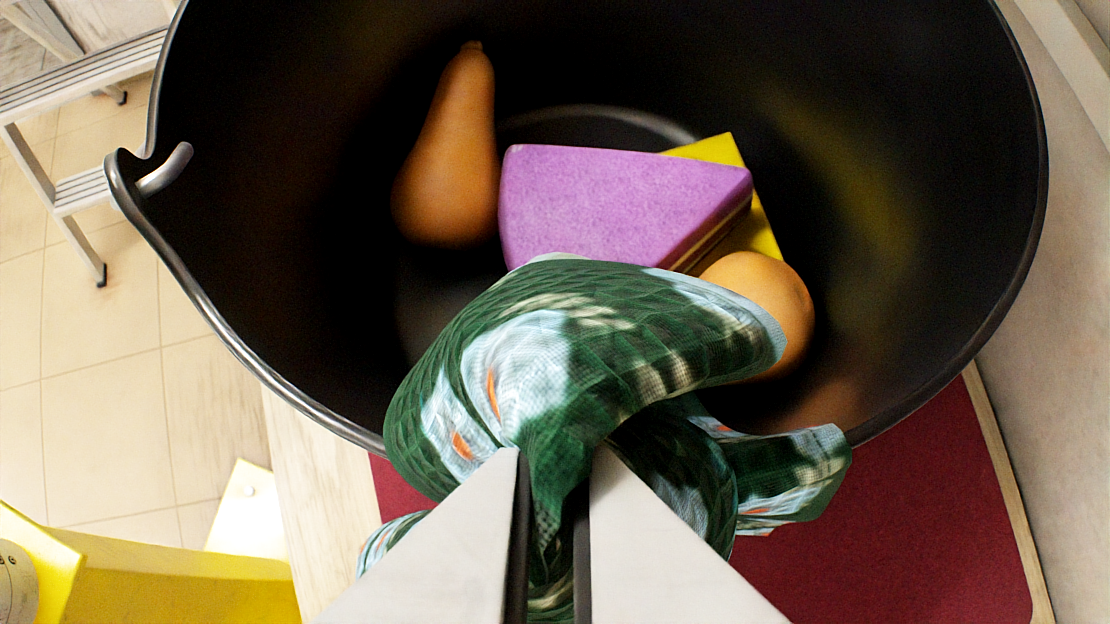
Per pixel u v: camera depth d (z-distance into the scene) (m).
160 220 0.193
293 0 0.302
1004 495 0.398
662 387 0.105
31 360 1.330
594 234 0.372
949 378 0.183
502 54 0.433
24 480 1.234
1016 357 0.393
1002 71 0.247
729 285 0.335
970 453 0.405
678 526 0.081
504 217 0.386
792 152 0.415
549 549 0.086
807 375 0.332
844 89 0.357
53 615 0.450
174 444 1.282
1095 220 0.302
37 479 1.237
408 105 0.414
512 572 0.078
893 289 0.296
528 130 0.479
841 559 0.383
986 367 0.427
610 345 0.103
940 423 0.412
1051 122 0.317
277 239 0.300
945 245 0.264
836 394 0.255
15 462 1.247
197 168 0.245
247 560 1.025
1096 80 0.261
